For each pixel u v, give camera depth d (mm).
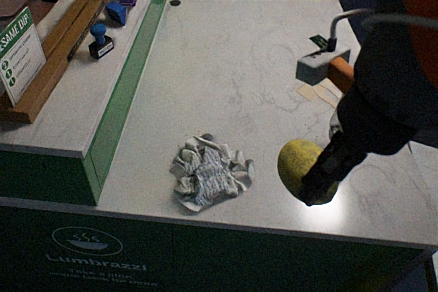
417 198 632
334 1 1227
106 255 736
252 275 743
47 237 699
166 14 1099
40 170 527
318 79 362
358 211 607
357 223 589
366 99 331
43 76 550
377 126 318
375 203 620
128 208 590
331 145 371
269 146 709
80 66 613
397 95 286
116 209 587
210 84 849
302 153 421
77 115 523
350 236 572
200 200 598
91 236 678
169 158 674
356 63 335
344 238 578
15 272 860
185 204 588
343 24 1106
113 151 659
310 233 576
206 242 652
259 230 584
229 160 658
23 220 655
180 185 615
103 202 596
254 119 765
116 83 645
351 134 339
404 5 268
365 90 318
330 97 834
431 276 623
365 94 319
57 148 475
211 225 586
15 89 498
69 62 613
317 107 805
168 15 1095
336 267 679
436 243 569
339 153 339
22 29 503
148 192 615
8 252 773
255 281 765
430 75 261
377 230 581
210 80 861
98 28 606
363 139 330
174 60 916
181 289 841
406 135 314
